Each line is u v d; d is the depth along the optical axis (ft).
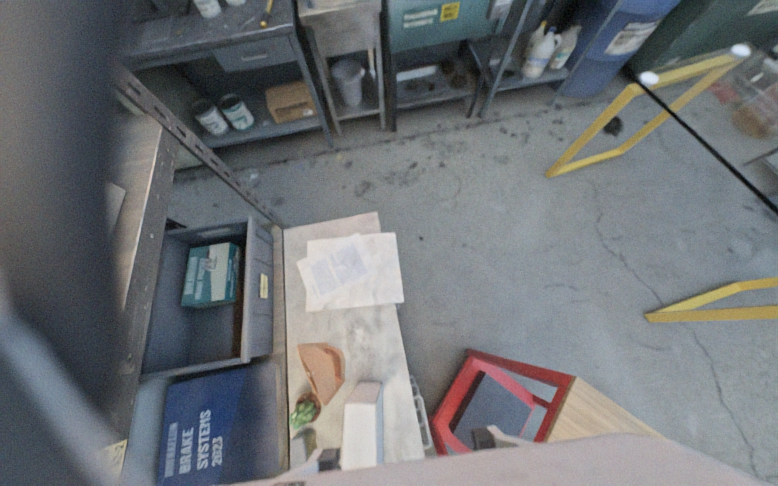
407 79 6.404
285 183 6.333
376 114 7.021
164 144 1.192
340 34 4.477
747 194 5.428
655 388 4.238
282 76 6.638
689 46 5.782
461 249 5.380
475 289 5.046
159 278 1.898
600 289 4.891
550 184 5.832
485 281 5.093
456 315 4.883
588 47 5.337
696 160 5.821
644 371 4.339
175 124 1.276
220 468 1.678
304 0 4.296
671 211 5.395
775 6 5.243
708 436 3.960
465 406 3.694
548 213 5.562
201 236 2.140
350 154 6.547
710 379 4.236
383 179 6.186
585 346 4.540
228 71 4.461
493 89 5.901
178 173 6.683
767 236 5.065
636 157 5.955
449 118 6.792
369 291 2.154
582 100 6.726
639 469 0.235
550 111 6.655
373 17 4.371
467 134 6.545
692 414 4.076
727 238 5.102
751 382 4.184
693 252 5.041
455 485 0.249
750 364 4.278
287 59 4.455
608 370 4.379
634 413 4.130
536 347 4.585
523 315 4.804
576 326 4.673
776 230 5.098
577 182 5.806
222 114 6.296
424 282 5.165
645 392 4.226
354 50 4.769
